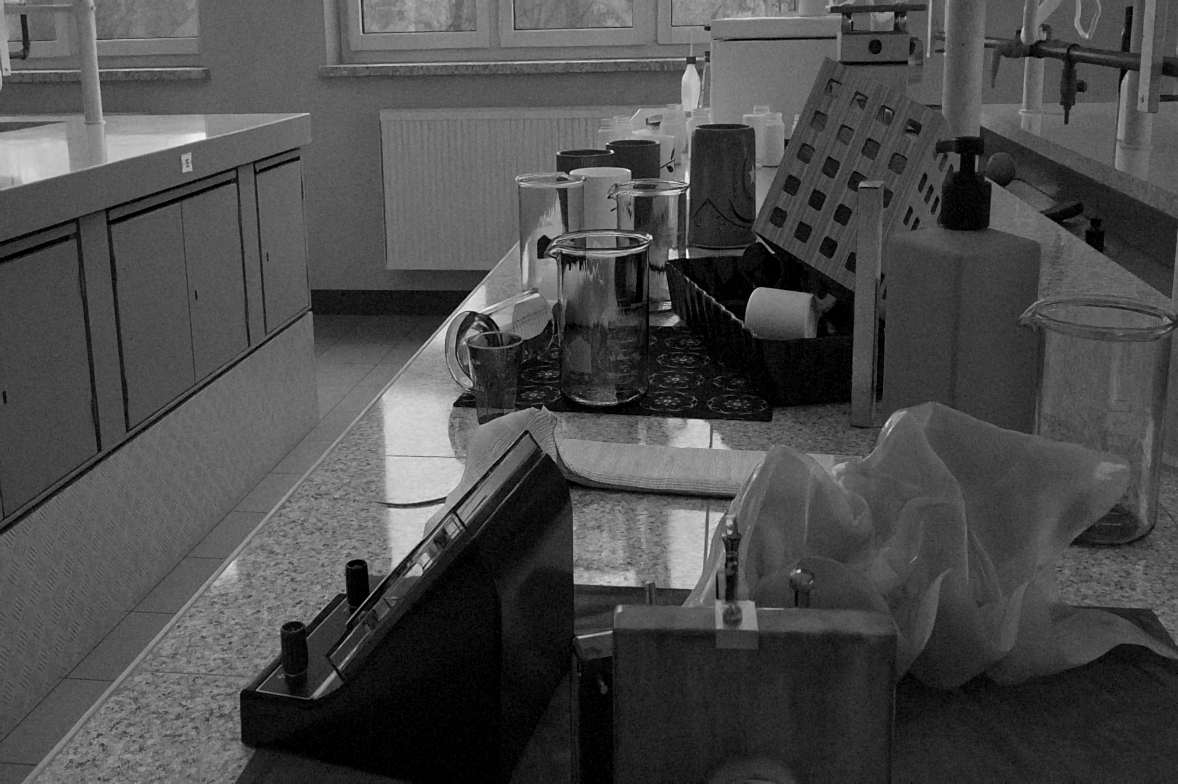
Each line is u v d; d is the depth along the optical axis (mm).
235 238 3523
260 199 3707
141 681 582
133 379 2928
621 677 312
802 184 1069
